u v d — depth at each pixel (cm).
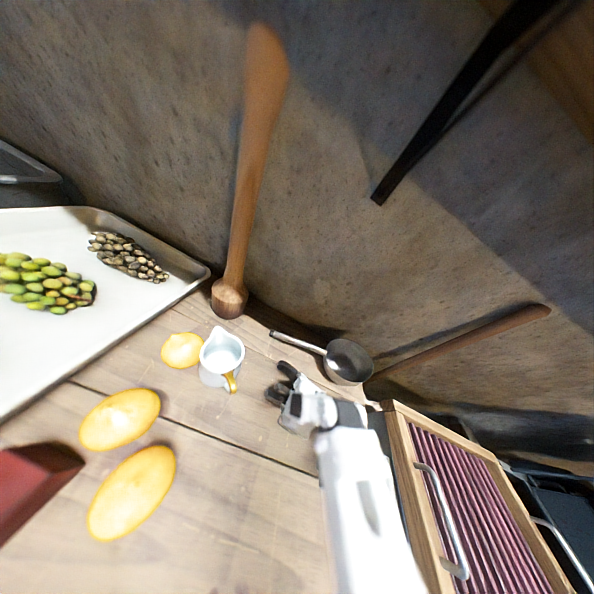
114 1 16.7
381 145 18.5
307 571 18.0
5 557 11.6
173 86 19.9
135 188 31.2
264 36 9.9
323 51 15.3
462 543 27.5
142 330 25.1
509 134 15.6
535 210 18.6
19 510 11.2
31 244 24.8
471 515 31.1
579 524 41.6
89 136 26.8
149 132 24.0
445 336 35.3
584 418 41.2
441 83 14.8
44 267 19.3
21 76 23.6
